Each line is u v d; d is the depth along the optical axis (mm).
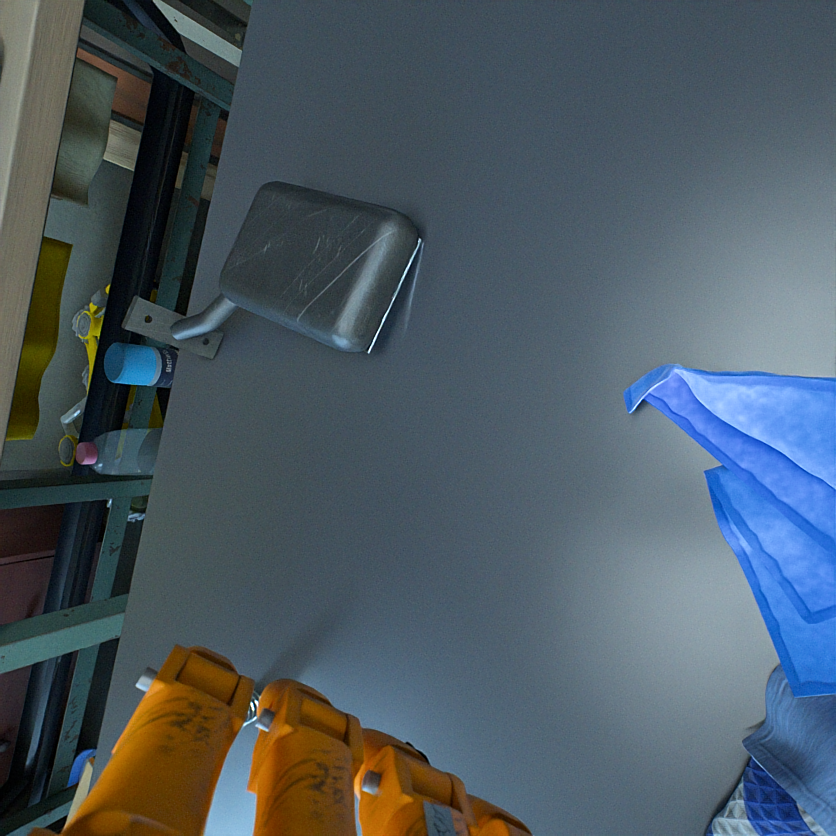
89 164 890
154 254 1006
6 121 452
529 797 284
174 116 1008
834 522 206
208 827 416
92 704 1832
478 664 301
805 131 228
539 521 285
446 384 316
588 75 277
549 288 285
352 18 360
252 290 338
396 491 332
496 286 301
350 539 350
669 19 257
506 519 295
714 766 241
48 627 617
